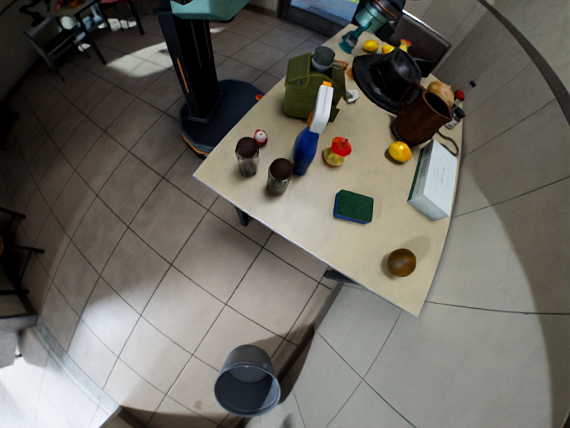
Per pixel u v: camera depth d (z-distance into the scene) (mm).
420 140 528
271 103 565
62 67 1375
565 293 123
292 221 488
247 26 1722
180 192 1218
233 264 1158
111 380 834
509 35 408
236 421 898
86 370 807
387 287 476
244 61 1557
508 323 217
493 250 346
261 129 538
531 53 282
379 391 404
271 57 1606
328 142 554
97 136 1230
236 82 1171
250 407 756
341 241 491
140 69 1434
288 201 498
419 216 538
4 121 914
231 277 1139
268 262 1186
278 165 384
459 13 816
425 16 1035
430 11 968
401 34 875
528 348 147
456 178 602
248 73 1521
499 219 364
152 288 1056
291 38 1728
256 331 1079
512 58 401
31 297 832
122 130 1268
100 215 1104
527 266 233
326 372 679
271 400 769
